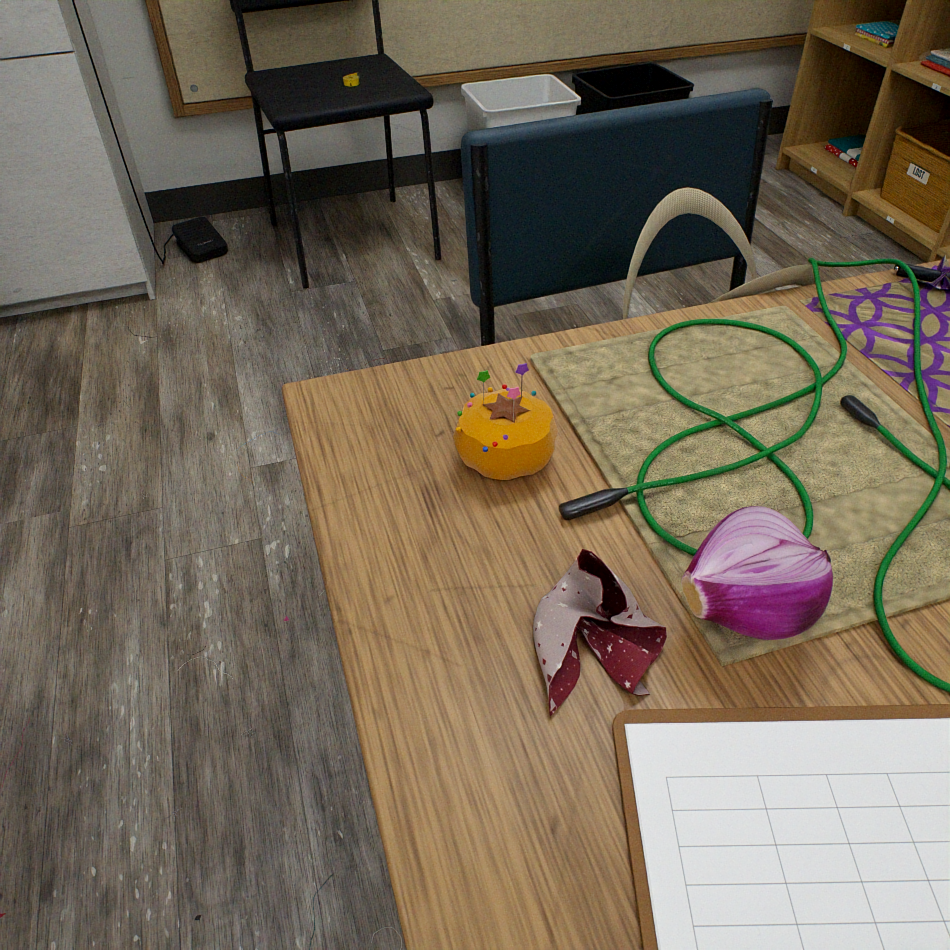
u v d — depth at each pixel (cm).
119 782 118.8
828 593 40.9
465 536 50.9
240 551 152.0
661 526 50.7
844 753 39.3
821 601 40.5
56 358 200.0
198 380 192.1
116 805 116.3
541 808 38.0
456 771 39.5
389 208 258.6
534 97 251.7
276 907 105.8
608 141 92.6
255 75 213.6
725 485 53.3
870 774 38.5
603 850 36.6
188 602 143.3
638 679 41.8
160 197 249.6
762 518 43.5
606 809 38.0
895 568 47.9
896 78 222.4
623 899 35.0
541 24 246.8
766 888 34.8
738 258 108.3
